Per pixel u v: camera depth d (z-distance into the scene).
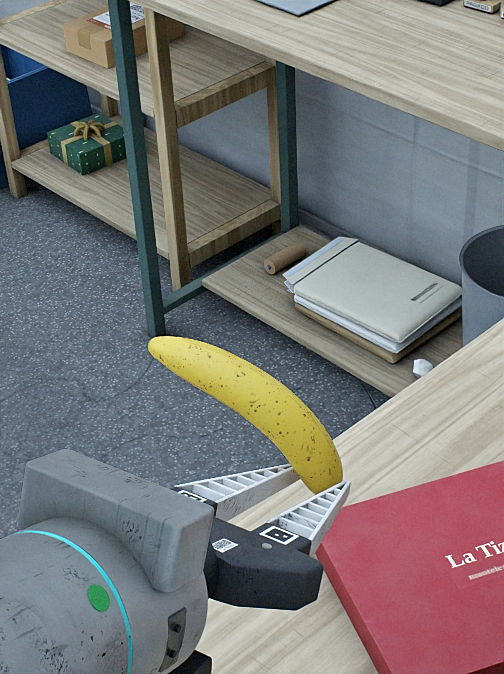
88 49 2.882
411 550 1.103
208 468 2.485
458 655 1.009
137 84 2.454
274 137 2.965
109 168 3.253
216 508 0.746
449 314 2.634
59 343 2.844
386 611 1.049
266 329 2.851
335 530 1.127
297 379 2.700
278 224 3.116
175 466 2.494
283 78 2.766
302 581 0.666
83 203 3.114
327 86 2.929
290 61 1.956
